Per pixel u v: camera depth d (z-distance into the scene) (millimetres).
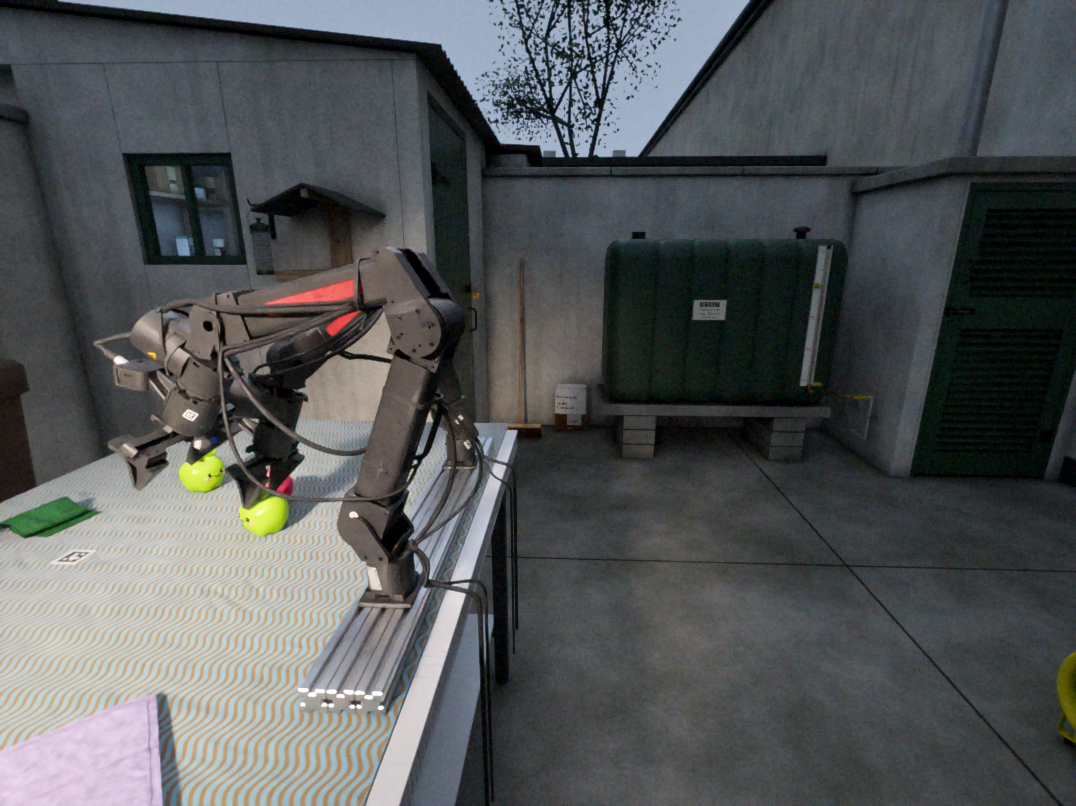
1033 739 1523
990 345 3099
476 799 1353
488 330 4116
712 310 3277
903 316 3201
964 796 1363
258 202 2316
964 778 1410
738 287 3233
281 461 896
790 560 2411
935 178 2938
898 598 2146
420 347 565
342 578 793
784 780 1403
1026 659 1824
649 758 1464
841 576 2292
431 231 2417
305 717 556
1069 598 2148
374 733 537
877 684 1717
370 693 554
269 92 2193
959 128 3424
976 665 1797
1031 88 3507
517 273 3986
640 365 3393
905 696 1671
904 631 1967
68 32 2163
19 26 2165
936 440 3249
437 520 903
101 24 2150
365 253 2357
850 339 3795
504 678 1707
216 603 736
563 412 4113
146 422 2631
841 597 2152
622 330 3337
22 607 727
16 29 2168
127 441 644
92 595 753
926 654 1852
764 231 3829
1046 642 1904
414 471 662
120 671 616
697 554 2458
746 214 3802
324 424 1506
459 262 3062
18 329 2256
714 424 4248
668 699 1658
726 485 3191
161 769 499
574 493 3081
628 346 3363
